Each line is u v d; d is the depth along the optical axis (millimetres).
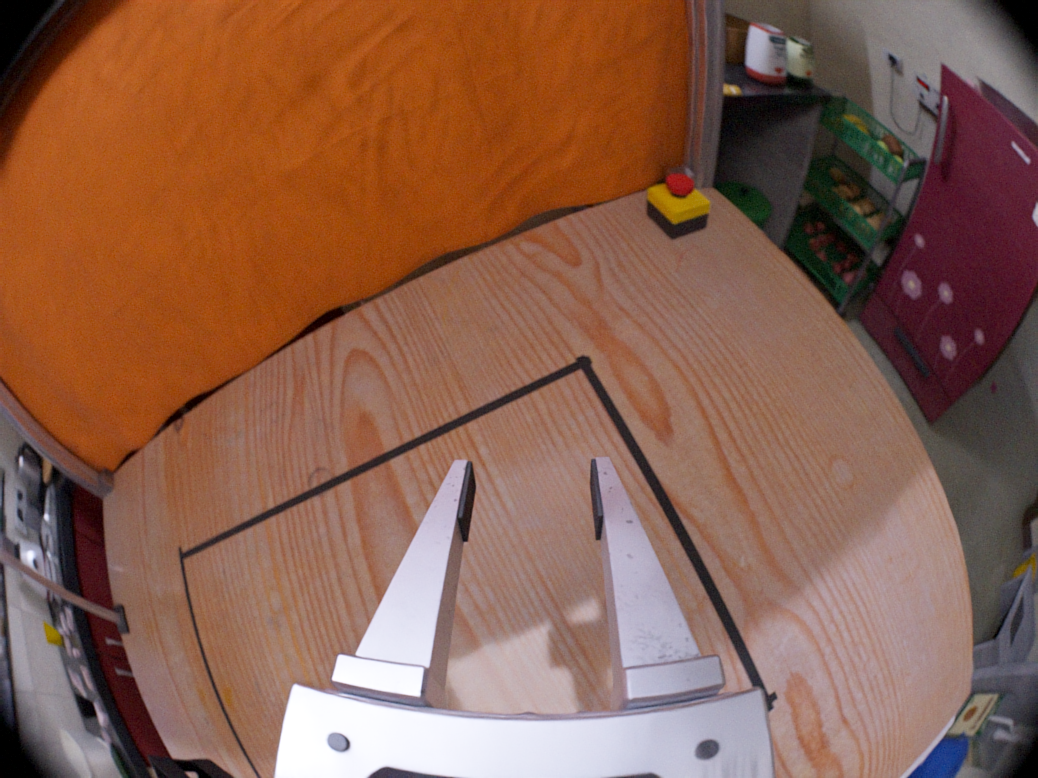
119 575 457
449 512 157
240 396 579
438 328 568
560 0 334
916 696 214
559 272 582
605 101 482
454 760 69
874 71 808
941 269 763
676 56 451
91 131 134
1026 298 342
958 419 1043
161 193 310
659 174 642
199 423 572
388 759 67
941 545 314
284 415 546
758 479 417
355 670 97
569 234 615
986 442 944
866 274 1277
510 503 449
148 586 445
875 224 1005
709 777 58
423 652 107
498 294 579
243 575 445
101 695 243
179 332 476
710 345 498
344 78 342
